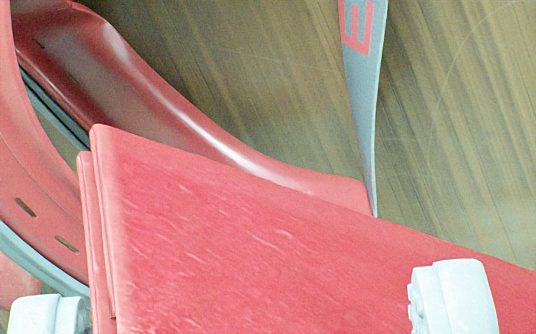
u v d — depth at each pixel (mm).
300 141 377
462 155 370
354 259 278
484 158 369
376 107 366
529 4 339
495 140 365
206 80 371
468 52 351
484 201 378
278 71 365
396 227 298
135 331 226
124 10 362
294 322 250
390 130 370
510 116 360
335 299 263
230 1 355
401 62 356
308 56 360
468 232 386
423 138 369
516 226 381
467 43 349
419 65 356
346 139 374
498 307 290
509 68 351
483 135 365
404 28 350
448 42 350
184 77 372
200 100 375
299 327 249
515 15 342
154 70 372
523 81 353
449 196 379
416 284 244
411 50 353
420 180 378
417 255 292
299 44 359
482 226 383
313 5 351
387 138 371
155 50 368
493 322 232
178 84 373
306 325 251
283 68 364
